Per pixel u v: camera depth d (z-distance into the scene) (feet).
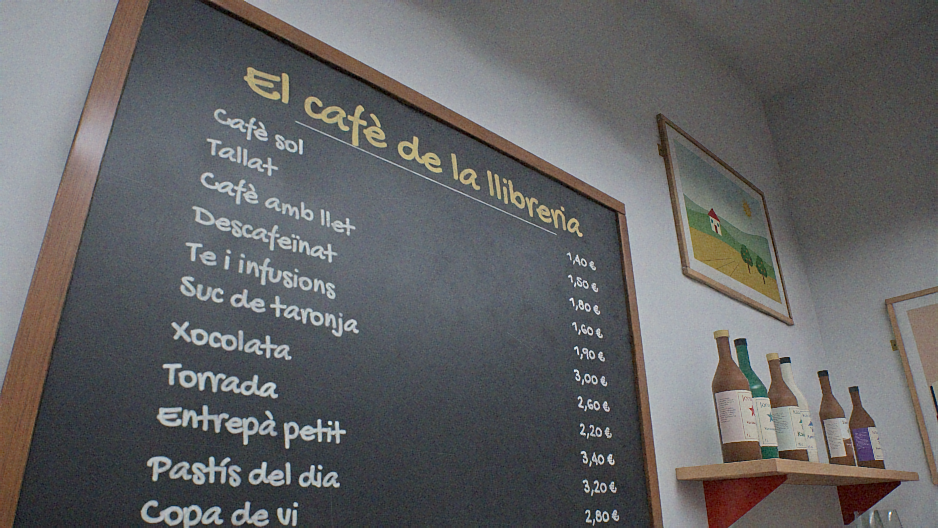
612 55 5.805
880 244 7.255
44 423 1.864
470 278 3.399
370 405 2.711
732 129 7.599
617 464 3.781
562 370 3.697
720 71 8.036
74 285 2.047
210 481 2.154
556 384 3.619
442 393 3.011
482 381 3.219
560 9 5.365
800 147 8.363
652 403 4.404
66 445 1.887
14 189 2.070
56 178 2.178
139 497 1.984
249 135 2.711
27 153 2.133
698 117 6.884
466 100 4.009
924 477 6.298
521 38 4.742
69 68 2.325
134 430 2.038
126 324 2.126
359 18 3.555
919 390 6.520
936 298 6.614
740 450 4.102
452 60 4.042
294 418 2.450
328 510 2.424
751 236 6.752
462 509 2.873
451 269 3.320
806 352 6.978
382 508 2.590
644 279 4.875
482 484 3.003
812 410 6.566
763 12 7.383
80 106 2.313
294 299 2.618
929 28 7.370
